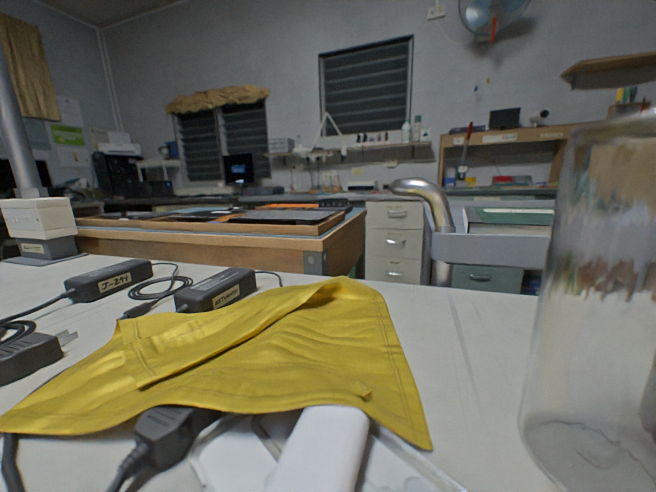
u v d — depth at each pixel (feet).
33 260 1.626
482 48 6.264
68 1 8.558
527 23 5.897
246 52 8.212
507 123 6.078
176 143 9.936
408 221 5.735
